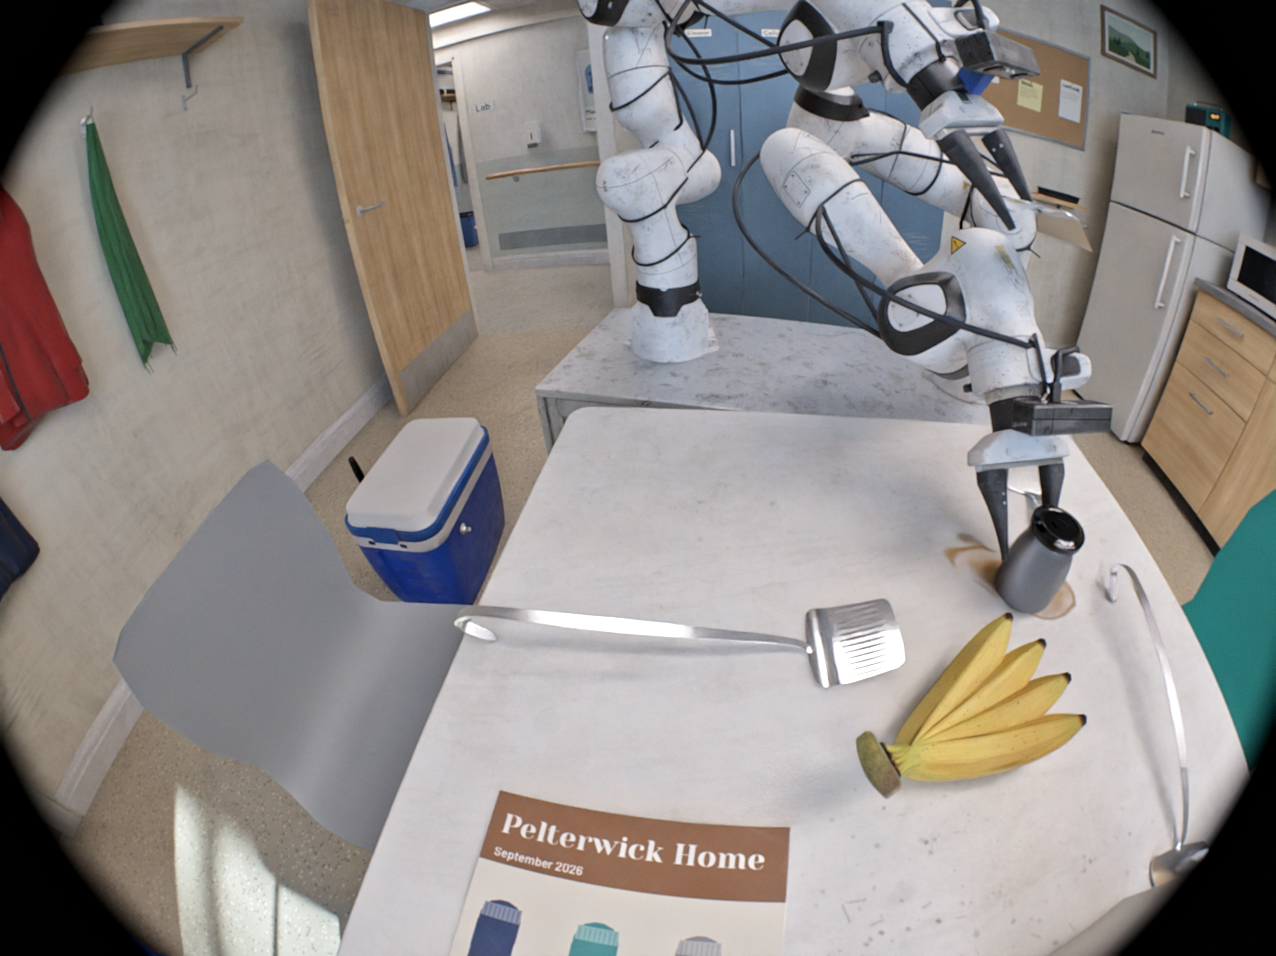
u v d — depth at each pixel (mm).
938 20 254
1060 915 162
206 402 1344
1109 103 1382
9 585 549
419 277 2276
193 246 1179
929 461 582
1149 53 1076
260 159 1370
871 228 560
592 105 3359
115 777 754
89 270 803
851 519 516
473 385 2480
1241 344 879
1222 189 845
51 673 669
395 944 207
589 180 3766
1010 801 248
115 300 920
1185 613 512
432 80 2048
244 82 1160
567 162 3691
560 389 872
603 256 4151
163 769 829
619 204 729
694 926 223
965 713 284
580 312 3198
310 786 520
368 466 1974
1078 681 308
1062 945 142
